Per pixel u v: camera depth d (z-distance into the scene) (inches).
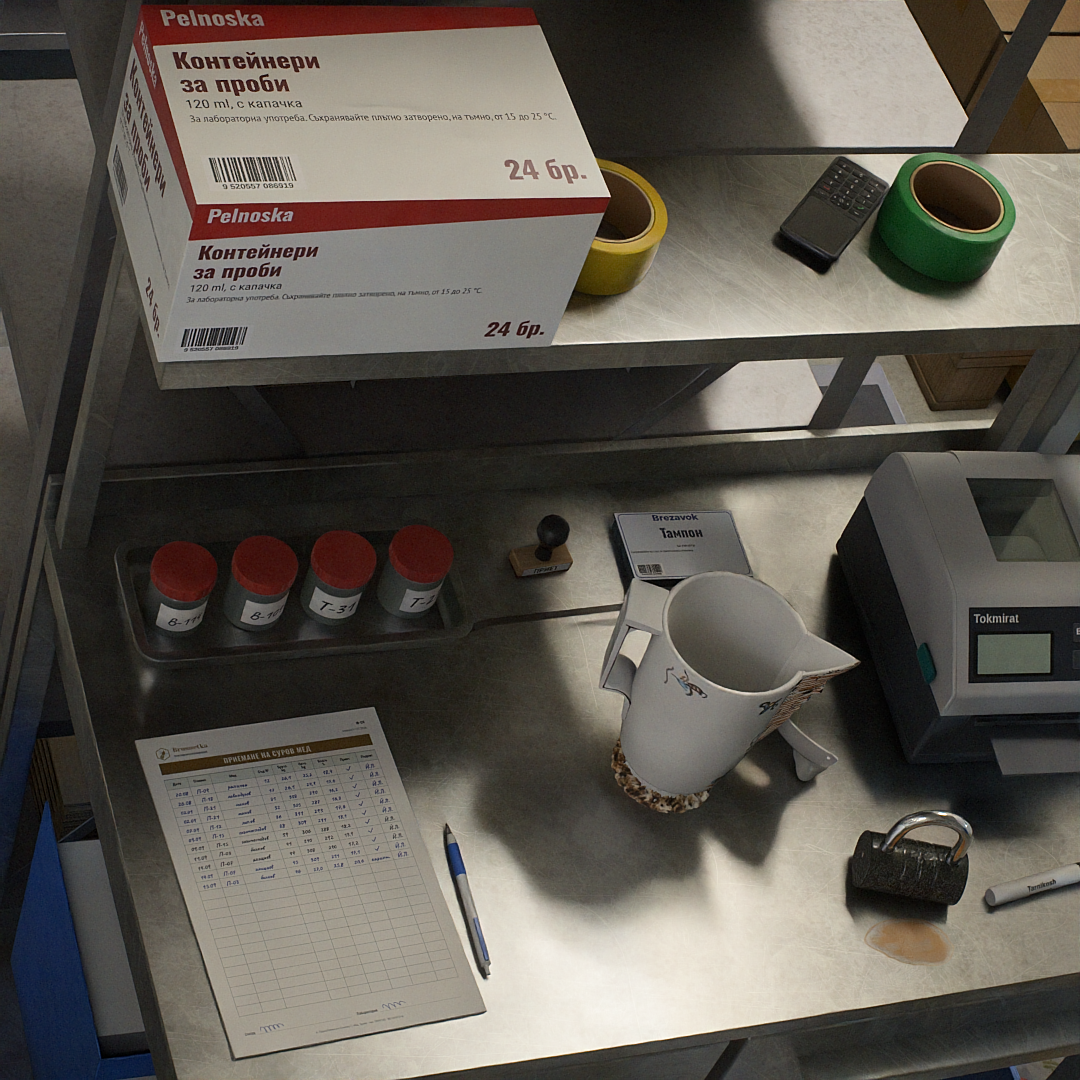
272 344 75.12
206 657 87.57
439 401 98.01
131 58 75.23
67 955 99.39
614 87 88.33
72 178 100.13
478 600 93.69
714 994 86.06
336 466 93.18
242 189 70.46
